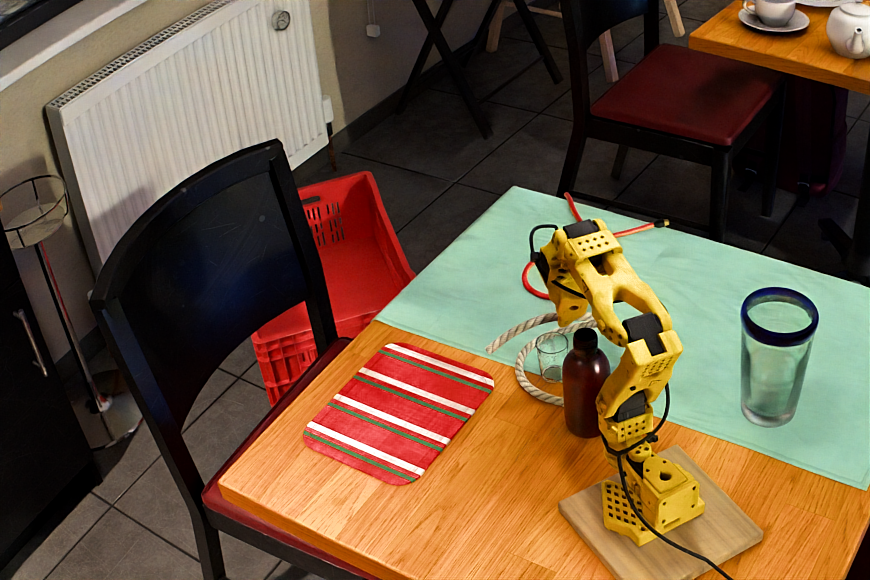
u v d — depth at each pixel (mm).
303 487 1180
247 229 1608
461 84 3119
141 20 2212
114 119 2153
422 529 1144
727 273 1492
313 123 2859
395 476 1195
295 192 1645
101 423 2248
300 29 2651
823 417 1288
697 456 1237
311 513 1152
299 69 2713
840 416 1290
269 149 1570
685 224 2559
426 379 1315
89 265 2343
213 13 2325
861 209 2544
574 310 1147
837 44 2016
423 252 2778
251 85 2565
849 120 3375
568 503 1160
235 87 2505
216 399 2351
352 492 1178
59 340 2317
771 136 2752
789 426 1275
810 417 1287
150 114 2256
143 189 2327
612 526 1126
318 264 1733
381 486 1187
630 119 2419
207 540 1629
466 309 1420
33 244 1874
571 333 1389
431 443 1235
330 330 1816
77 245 2282
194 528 1616
